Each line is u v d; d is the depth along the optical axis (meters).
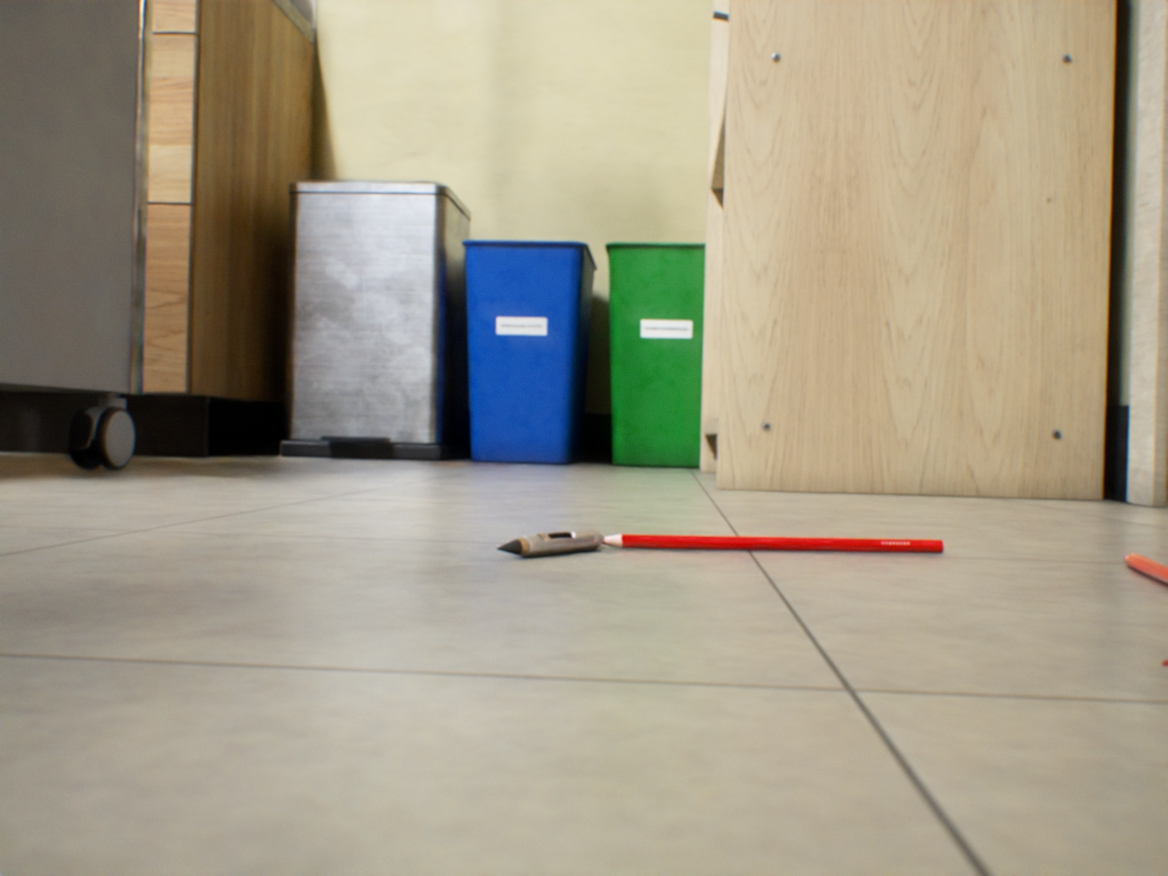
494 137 2.425
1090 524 0.812
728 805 0.168
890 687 0.252
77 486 0.958
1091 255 1.184
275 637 0.292
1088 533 0.725
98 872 0.136
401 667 0.260
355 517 0.700
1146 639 0.324
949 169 1.194
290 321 2.118
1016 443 1.190
